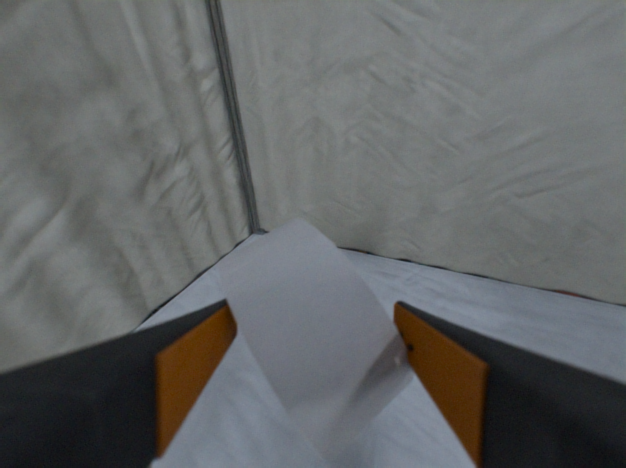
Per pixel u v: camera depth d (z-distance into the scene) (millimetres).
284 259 92
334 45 418
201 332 68
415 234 550
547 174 390
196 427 299
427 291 496
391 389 87
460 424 56
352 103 458
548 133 366
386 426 293
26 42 263
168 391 52
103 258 370
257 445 281
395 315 99
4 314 285
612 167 354
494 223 465
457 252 524
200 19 448
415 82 397
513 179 415
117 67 345
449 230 511
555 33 310
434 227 518
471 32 343
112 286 387
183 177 479
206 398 329
